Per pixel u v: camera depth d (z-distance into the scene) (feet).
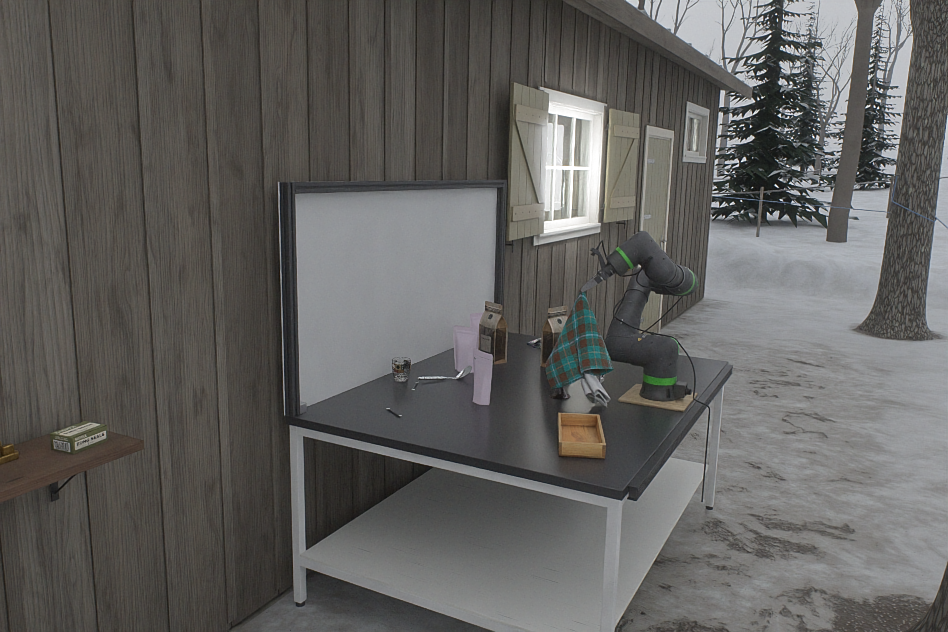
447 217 12.285
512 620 8.287
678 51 20.785
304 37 9.213
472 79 12.984
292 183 8.772
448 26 12.104
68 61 6.582
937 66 25.328
